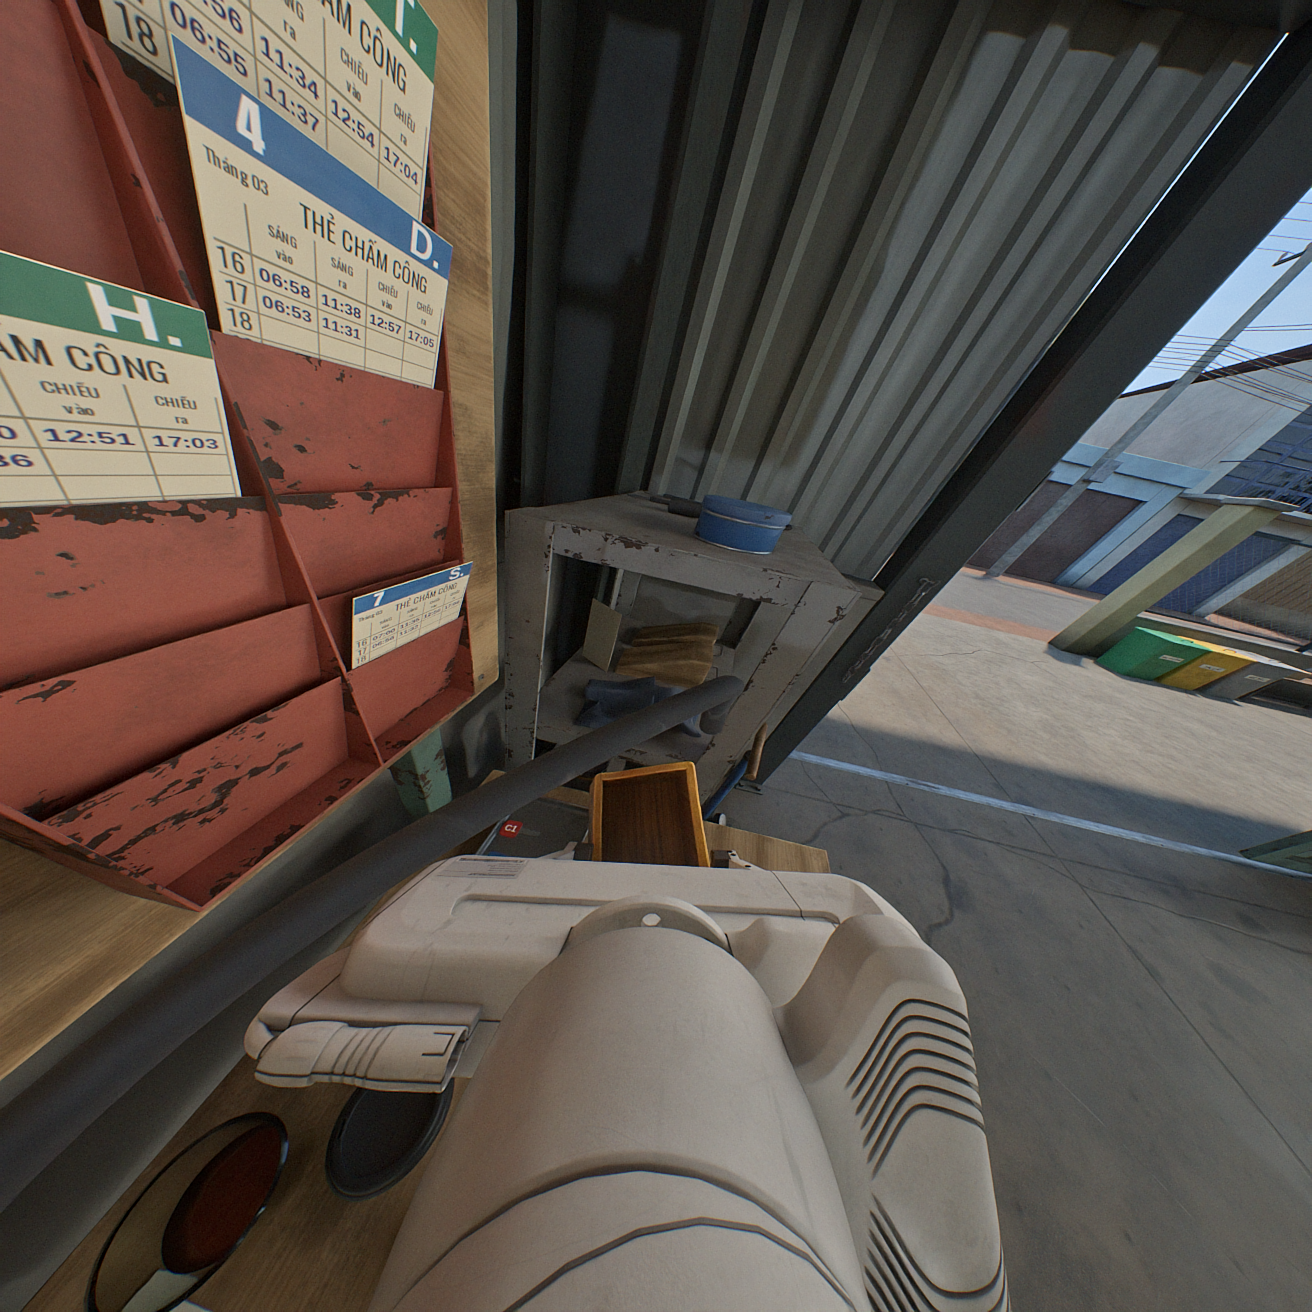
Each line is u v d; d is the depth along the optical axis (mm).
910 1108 74
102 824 132
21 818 109
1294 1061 985
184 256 103
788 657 402
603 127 481
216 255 101
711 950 95
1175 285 535
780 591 361
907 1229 68
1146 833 1694
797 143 575
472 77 178
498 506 789
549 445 735
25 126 76
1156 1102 853
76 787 128
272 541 147
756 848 542
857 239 617
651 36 435
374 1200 249
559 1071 62
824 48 522
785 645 393
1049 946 1130
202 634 134
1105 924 1235
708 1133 54
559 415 699
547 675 1099
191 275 106
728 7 405
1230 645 4001
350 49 106
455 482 218
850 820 1412
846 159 577
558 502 805
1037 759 2072
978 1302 64
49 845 125
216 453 117
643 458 770
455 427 251
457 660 317
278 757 193
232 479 125
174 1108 423
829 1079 75
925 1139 72
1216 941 1263
